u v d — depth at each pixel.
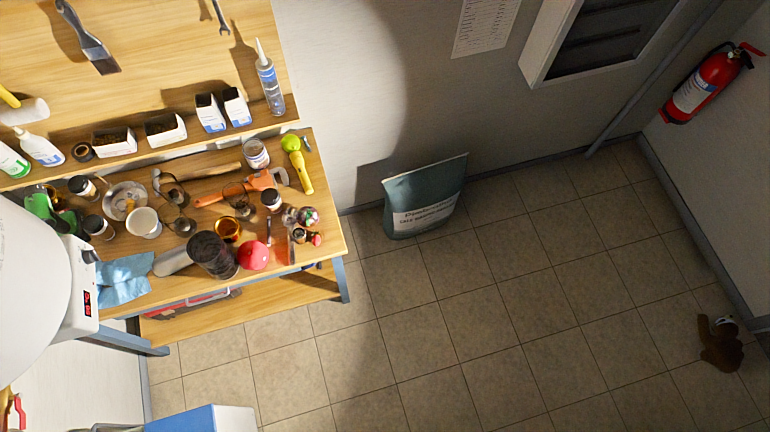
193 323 2.123
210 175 1.642
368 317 2.369
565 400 2.234
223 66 1.333
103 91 1.288
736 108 2.135
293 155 1.648
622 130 2.667
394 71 1.606
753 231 2.214
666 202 2.662
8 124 1.208
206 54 1.277
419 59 1.587
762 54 1.858
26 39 1.084
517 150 2.493
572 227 2.589
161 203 1.611
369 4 1.311
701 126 2.344
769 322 2.249
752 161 2.127
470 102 1.927
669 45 1.981
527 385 2.257
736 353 2.233
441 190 2.122
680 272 2.499
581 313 2.401
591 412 2.215
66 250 1.028
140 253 1.537
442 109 1.912
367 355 2.295
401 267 2.476
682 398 2.249
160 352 2.182
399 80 1.658
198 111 1.355
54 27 1.077
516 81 1.886
